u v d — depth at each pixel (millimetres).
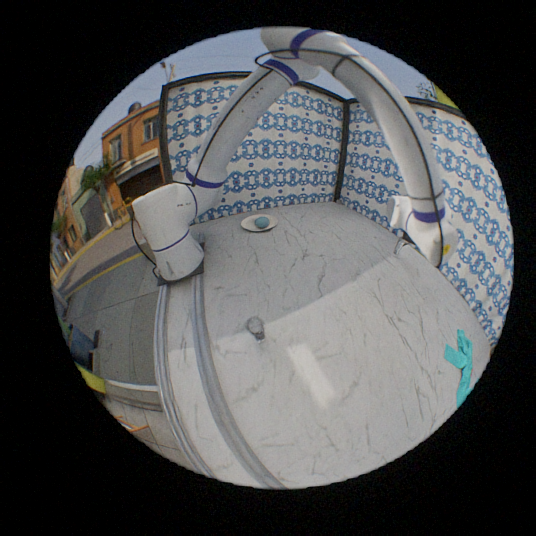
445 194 311
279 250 556
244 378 212
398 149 121
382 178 669
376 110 90
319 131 684
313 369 231
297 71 108
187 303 347
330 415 139
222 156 312
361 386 181
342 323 317
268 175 794
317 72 119
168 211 281
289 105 507
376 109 88
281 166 782
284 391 194
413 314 299
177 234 333
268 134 610
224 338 282
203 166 317
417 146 88
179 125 356
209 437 75
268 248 566
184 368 201
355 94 87
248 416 142
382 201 743
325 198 1114
